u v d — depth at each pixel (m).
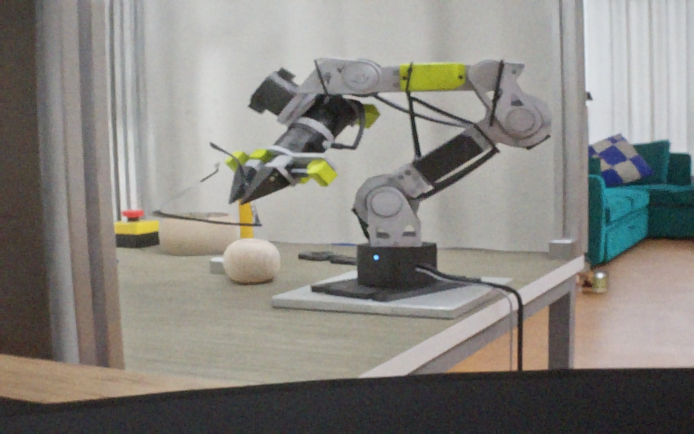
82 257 0.563
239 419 0.119
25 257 0.561
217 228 1.740
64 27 0.541
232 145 1.941
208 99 1.934
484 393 0.124
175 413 0.117
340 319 1.157
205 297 1.319
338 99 1.246
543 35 1.651
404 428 0.122
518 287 1.349
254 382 0.880
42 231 0.535
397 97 1.784
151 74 1.996
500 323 1.296
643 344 3.749
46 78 0.547
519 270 1.500
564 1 1.584
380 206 1.239
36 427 0.111
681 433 0.121
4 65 0.553
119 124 1.972
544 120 1.224
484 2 1.693
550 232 1.692
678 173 7.314
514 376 0.125
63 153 0.549
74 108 0.552
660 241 6.849
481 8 1.699
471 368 3.468
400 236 1.244
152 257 1.727
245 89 1.914
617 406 0.123
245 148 1.931
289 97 1.242
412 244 1.245
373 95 1.277
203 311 1.221
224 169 1.950
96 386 0.306
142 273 1.542
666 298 4.690
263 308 1.235
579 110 1.602
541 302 1.471
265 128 1.908
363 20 1.783
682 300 4.625
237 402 0.120
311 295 1.245
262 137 1.914
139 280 1.472
